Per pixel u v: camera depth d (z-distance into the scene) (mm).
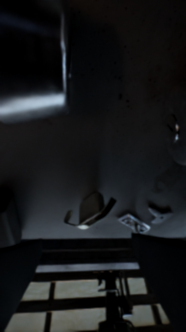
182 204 192
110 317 2012
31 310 2131
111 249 1315
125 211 193
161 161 145
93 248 1303
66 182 155
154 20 83
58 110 64
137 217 203
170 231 234
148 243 73
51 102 58
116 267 1332
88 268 1303
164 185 167
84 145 129
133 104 110
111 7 79
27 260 75
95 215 143
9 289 62
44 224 199
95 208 148
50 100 57
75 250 1276
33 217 188
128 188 166
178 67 98
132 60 94
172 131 91
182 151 85
